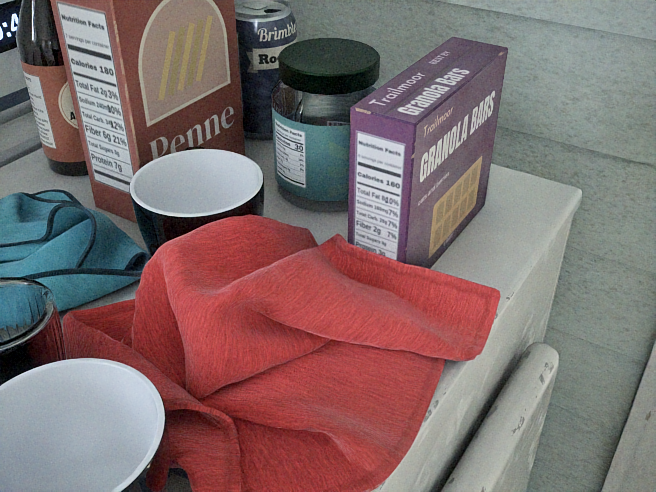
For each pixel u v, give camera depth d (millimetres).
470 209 567
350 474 376
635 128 665
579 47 661
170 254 427
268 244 476
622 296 763
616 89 659
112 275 486
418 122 421
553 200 605
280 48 640
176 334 434
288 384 417
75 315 458
